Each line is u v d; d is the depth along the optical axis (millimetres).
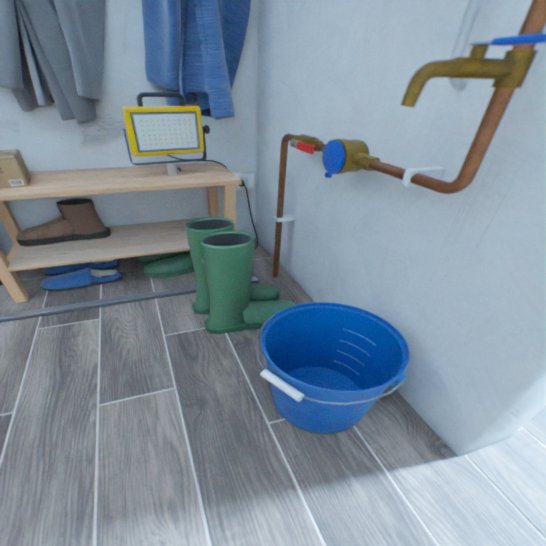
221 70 1027
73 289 1238
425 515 612
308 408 664
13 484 646
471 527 597
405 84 621
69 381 867
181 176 1144
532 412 654
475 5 444
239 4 1039
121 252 1181
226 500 628
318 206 1020
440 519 607
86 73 961
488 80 484
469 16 452
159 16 959
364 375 833
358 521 602
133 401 817
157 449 712
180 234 1326
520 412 619
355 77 741
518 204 485
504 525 600
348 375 886
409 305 744
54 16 876
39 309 1128
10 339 1001
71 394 831
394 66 635
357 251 883
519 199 482
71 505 617
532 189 464
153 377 883
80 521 595
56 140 1150
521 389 547
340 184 886
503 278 532
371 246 823
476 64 370
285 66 1020
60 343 989
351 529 591
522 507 627
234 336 1029
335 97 823
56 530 582
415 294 719
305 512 613
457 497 640
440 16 529
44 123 1110
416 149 631
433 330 694
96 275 1303
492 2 457
